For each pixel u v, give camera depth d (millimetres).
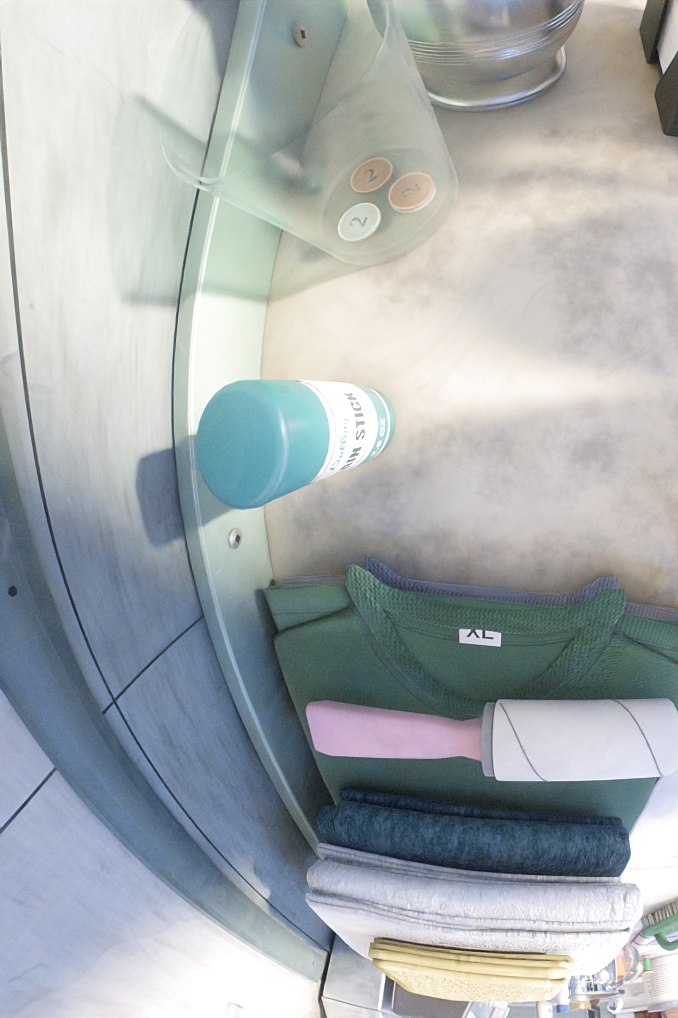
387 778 266
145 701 114
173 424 112
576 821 268
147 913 79
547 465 201
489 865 231
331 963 256
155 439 103
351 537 209
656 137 107
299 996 189
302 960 209
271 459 92
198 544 141
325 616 200
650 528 222
